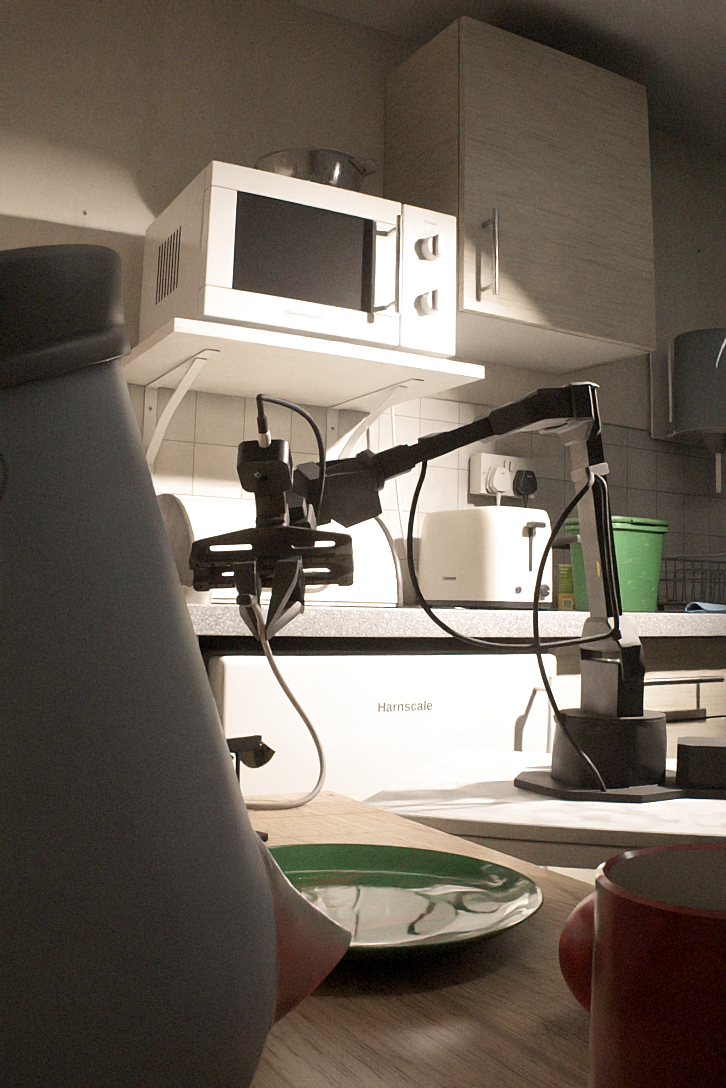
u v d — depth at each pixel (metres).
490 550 1.845
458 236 1.876
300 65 2.057
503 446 2.258
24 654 0.190
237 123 1.981
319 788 0.854
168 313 1.668
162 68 1.905
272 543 0.938
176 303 1.633
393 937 0.486
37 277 0.189
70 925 0.197
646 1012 0.247
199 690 0.241
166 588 0.232
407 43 2.194
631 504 2.442
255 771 1.289
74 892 0.197
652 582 1.947
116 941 0.203
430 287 1.715
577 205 2.002
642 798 1.006
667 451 2.512
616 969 0.259
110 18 1.853
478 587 1.856
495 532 1.844
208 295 1.517
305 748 1.325
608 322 2.026
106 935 0.202
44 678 0.193
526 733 1.503
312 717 1.332
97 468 0.209
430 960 0.470
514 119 1.933
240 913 0.238
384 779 1.381
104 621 0.206
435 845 0.711
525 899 0.519
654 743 1.067
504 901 0.532
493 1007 0.411
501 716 1.481
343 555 0.918
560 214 1.978
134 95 1.875
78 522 0.202
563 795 1.031
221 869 0.233
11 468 0.188
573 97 2.016
